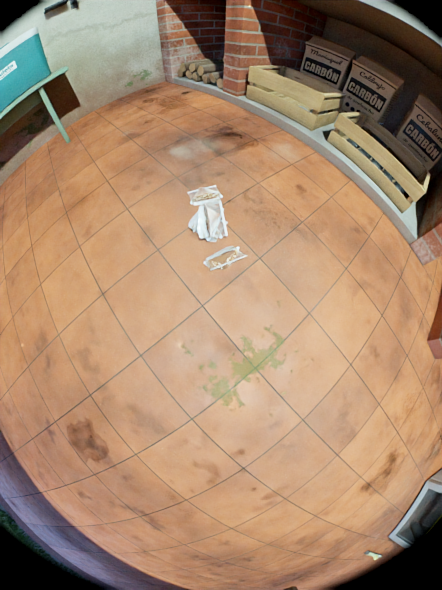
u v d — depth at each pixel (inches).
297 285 19.75
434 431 11.83
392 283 20.04
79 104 29.59
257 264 20.39
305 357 17.46
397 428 13.72
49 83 18.15
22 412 13.49
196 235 21.33
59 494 9.48
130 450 14.00
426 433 12.18
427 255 19.46
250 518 11.00
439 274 20.82
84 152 27.29
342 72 20.81
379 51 11.64
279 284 19.75
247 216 22.25
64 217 22.36
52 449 12.49
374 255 21.22
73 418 14.52
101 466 12.83
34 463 10.76
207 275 19.92
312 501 11.41
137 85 35.77
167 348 17.62
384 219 23.39
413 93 14.18
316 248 21.18
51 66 14.36
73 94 25.84
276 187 23.91
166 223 21.80
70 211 22.66
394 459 11.87
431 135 14.91
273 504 11.75
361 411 15.23
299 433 14.93
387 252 21.49
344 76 21.70
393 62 11.48
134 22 15.90
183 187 23.57
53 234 21.50
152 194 23.21
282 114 28.16
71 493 10.17
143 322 18.32
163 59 31.20
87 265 20.08
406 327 18.13
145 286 19.45
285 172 24.99
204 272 20.02
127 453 13.84
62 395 15.26
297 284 19.78
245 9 10.44
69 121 31.60
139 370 16.85
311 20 13.01
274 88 24.27
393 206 22.03
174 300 19.07
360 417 14.99
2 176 26.03
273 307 19.01
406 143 21.43
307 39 19.18
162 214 22.20
